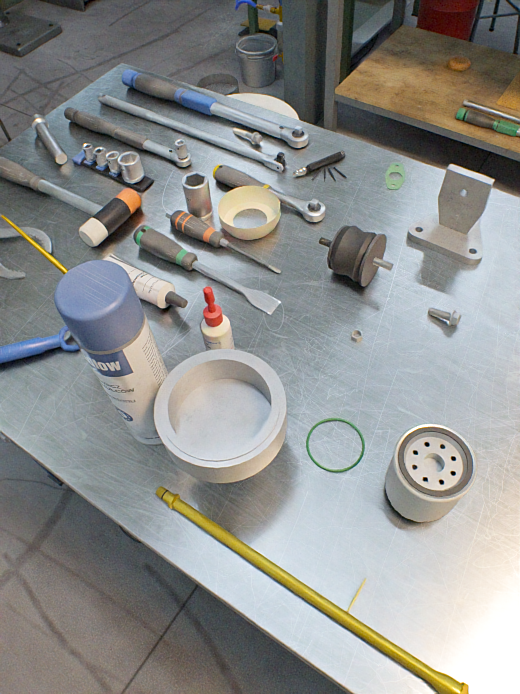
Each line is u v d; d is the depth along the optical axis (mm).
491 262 732
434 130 1915
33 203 856
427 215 789
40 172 901
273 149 896
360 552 531
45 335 705
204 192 770
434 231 754
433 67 2084
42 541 1394
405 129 2285
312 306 707
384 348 664
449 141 2225
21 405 648
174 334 694
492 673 465
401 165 854
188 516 550
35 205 853
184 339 689
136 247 786
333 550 534
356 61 2617
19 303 739
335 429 607
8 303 740
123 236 800
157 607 1290
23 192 874
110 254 774
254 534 547
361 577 518
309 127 926
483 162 2139
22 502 1456
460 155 2170
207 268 737
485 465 573
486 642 479
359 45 2484
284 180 850
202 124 949
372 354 660
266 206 816
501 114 1863
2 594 1322
